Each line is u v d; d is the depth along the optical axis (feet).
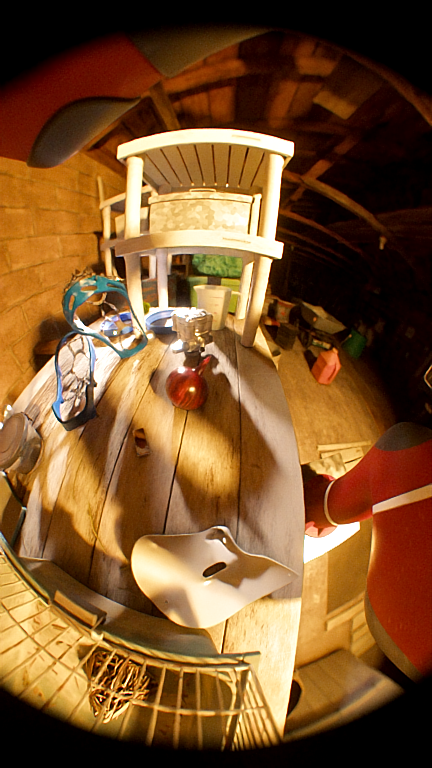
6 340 0.981
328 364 4.596
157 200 0.573
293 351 6.822
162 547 0.348
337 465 1.151
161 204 0.616
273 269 20.678
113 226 2.502
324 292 19.099
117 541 0.342
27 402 0.743
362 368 6.942
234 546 0.366
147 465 0.654
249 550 0.371
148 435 0.774
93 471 0.566
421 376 3.905
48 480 0.426
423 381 3.699
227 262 2.733
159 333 1.562
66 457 0.568
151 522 0.453
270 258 0.857
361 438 3.324
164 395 0.985
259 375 1.187
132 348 1.367
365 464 0.472
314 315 6.194
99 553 0.264
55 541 0.204
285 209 3.831
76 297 0.401
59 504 0.363
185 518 0.489
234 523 0.479
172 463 0.680
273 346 4.585
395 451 0.242
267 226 0.661
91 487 0.501
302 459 3.087
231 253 1.505
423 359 3.599
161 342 1.456
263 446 0.767
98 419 0.796
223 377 1.144
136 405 0.908
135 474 0.610
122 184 1.444
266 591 0.174
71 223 1.178
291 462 0.690
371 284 8.328
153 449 0.721
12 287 0.750
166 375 1.120
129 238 0.731
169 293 2.803
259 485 0.611
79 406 0.838
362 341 6.845
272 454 0.731
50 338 2.160
